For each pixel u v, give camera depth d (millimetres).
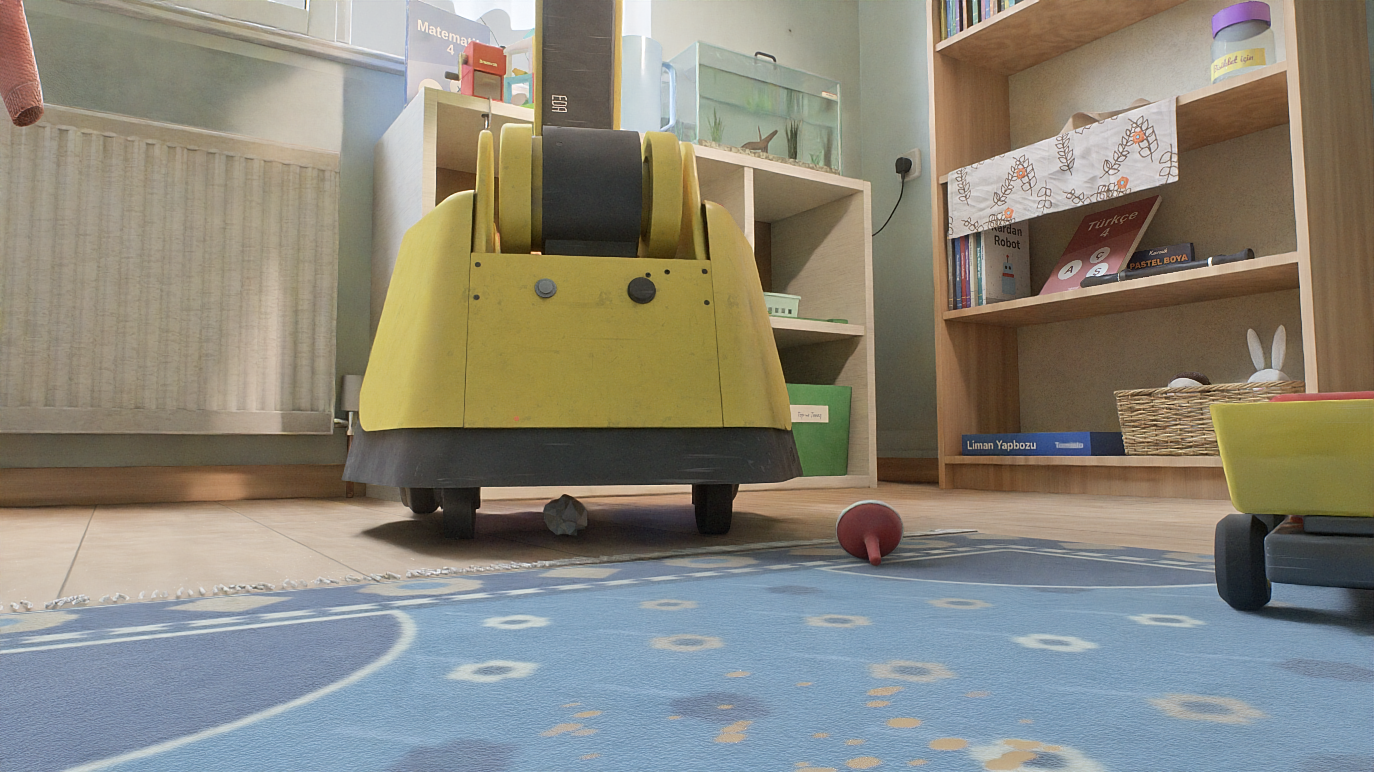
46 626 446
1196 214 1896
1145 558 690
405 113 1747
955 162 2182
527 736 268
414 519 1245
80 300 1589
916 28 2628
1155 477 1691
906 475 2575
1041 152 1897
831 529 1052
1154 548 835
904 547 780
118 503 1666
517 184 949
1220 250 1852
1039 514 1272
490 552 833
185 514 1372
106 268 1612
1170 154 1660
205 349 1691
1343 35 1591
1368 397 548
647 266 951
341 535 1012
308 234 1801
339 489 1879
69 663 368
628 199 972
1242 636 404
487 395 867
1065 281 1972
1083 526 1074
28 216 1553
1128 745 258
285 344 1763
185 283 1680
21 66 1185
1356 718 283
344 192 1940
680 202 983
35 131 1568
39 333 1550
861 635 410
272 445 1828
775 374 1074
